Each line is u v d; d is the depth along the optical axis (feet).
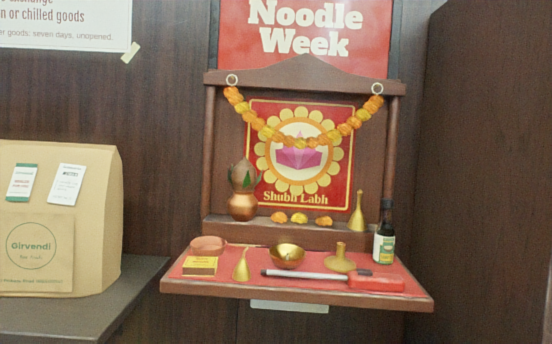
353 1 2.207
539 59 1.210
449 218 1.788
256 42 2.239
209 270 1.623
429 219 2.030
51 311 1.616
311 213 2.262
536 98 1.212
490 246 1.424
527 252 1.209
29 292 1.709
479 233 1.509
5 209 1.685
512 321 1.263
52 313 1.600
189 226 2.340
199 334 2.379
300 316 2.349
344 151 2.232
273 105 2.229
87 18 2.275
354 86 2.093
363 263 1.899
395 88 2.086
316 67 2.094
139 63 2.290
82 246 1.732
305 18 2.221
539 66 1.208
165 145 2.315
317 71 2.095
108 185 1.809
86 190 1.744
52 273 1.700
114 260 1.928
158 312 2.379
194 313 2.372
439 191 1.923
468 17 1.723
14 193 1.684
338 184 2.245
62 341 1.441
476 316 1.492
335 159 2.236
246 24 2.235
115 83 2.302
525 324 1.197
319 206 2.256
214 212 2.281
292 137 2.040
